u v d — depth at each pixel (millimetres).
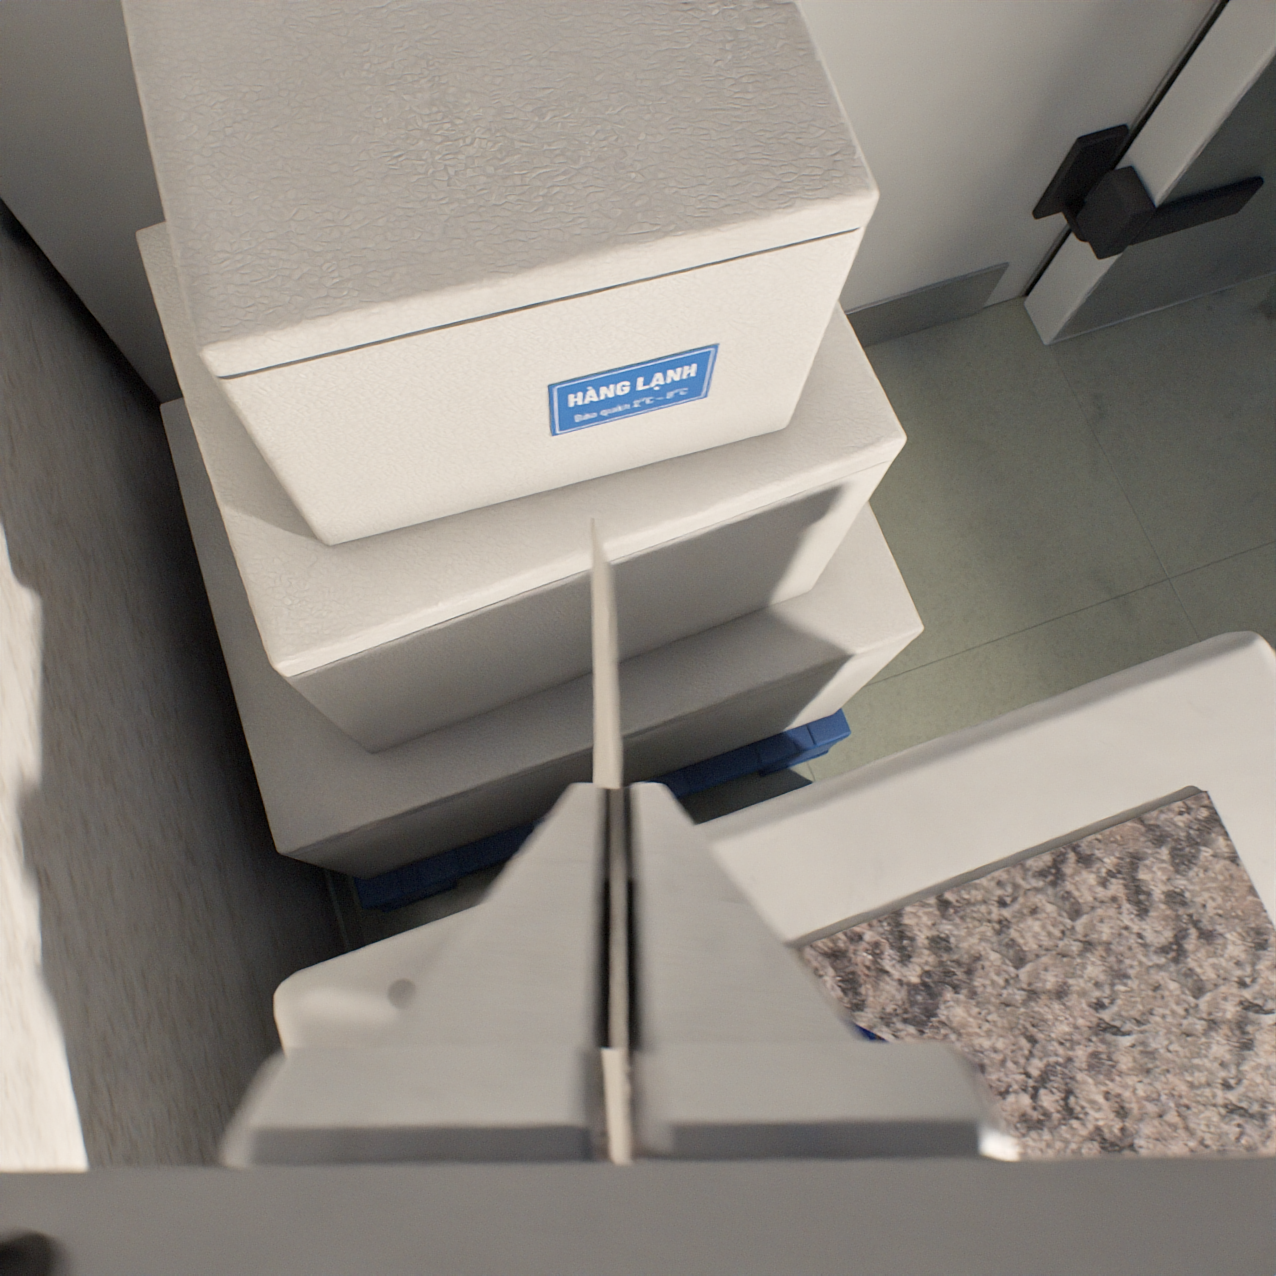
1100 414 1595
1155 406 1603
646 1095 75
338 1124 70
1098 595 1515
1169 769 574
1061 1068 528
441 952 531
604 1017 126
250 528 636
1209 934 549
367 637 626
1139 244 1385
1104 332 1634
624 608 777
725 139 462
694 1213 58
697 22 479
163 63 460
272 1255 55
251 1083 795
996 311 1636
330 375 463
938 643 1485
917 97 1104
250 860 985
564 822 138
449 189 449
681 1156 69
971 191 1311
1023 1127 519
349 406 491
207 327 427
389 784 896
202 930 799
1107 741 577
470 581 634
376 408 500
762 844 553
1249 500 1567
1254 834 567
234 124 453
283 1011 523
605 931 124
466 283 438
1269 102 1164
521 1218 58
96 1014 590
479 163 453
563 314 472
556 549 642
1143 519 1551
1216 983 542
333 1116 71
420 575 633
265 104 456
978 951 541
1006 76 1123
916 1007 533
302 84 460
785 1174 61
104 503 903
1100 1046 531
